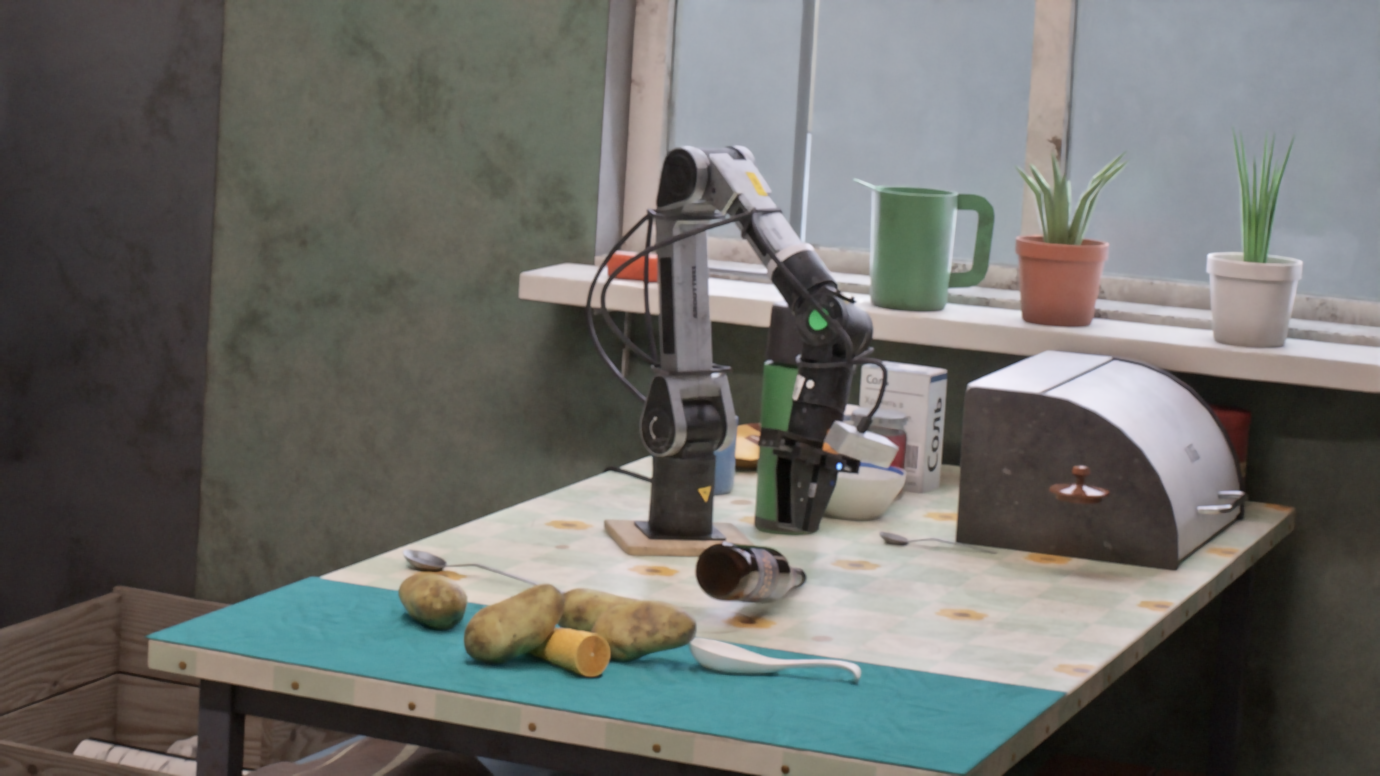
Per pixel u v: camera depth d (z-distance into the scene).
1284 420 4.171
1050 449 3.741
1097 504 3.717
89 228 4.951
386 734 3.067
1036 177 4.173
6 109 5.014
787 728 2.905
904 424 4.041
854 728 2.915
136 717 4.909
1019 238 4.232
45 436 4.991
